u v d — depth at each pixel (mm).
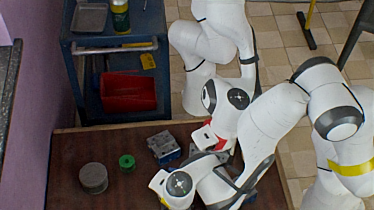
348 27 3064
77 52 1757
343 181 1338
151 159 1776
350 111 1055
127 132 1855
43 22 1877
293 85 1119
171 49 2912
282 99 1083
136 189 1693
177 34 1674
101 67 2386
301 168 2372
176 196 1227
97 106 2223
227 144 1387
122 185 1703
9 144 1324
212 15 1350
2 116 1252
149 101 2158
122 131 1858
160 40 1836
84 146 1810
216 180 1269
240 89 1331
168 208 1435
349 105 1062
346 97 1077
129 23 1804
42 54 1816
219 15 1338
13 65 1373
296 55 2892
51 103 1907
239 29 1363
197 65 1747
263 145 1147
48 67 1904
